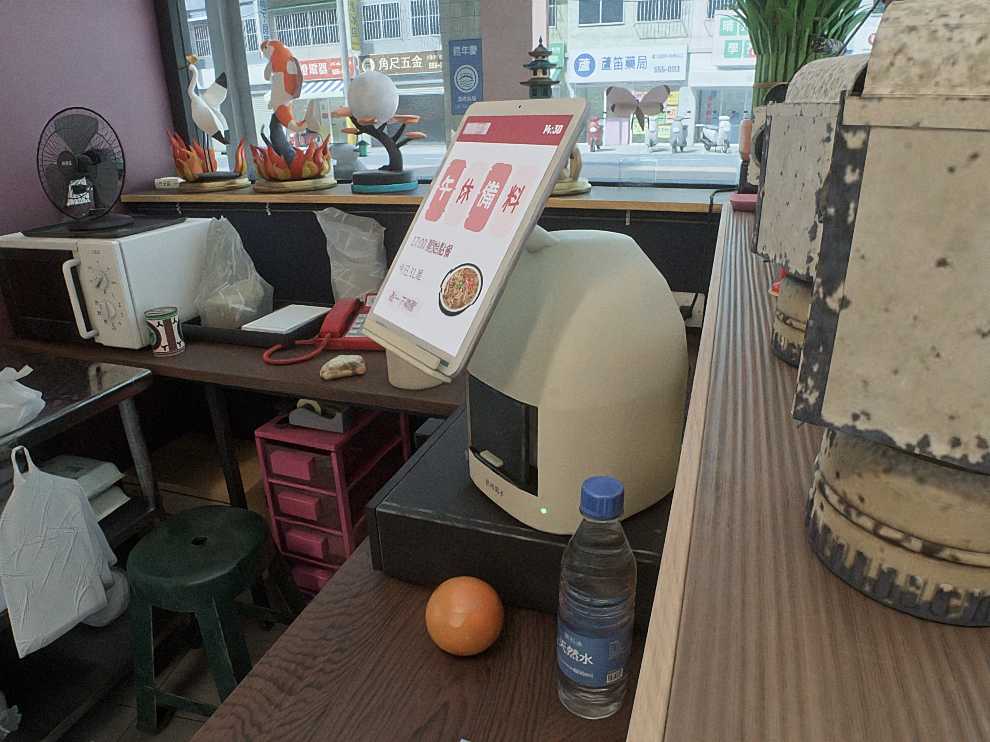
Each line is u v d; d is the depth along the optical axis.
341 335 1.501
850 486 0.258
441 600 0.625
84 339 1.549
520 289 0.615
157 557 1.321
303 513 1.564
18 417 1.144
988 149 0.180
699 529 0.309
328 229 1.777
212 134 1.912
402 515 0.710
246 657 1.351
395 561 0.741
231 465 1.545
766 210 0.500
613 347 0.592
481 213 0.555
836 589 0.266
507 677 0.620
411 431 1.943
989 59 0.182
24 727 1.294
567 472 0.623
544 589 0.681
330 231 1.777
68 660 1.472
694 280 1.494
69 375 1.397
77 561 1.237
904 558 0.243
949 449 0.212
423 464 0.808
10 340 1.646
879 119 0.197
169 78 2.050
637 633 0.668
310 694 0.604
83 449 1.930
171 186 2.036
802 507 0.323
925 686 0.218
